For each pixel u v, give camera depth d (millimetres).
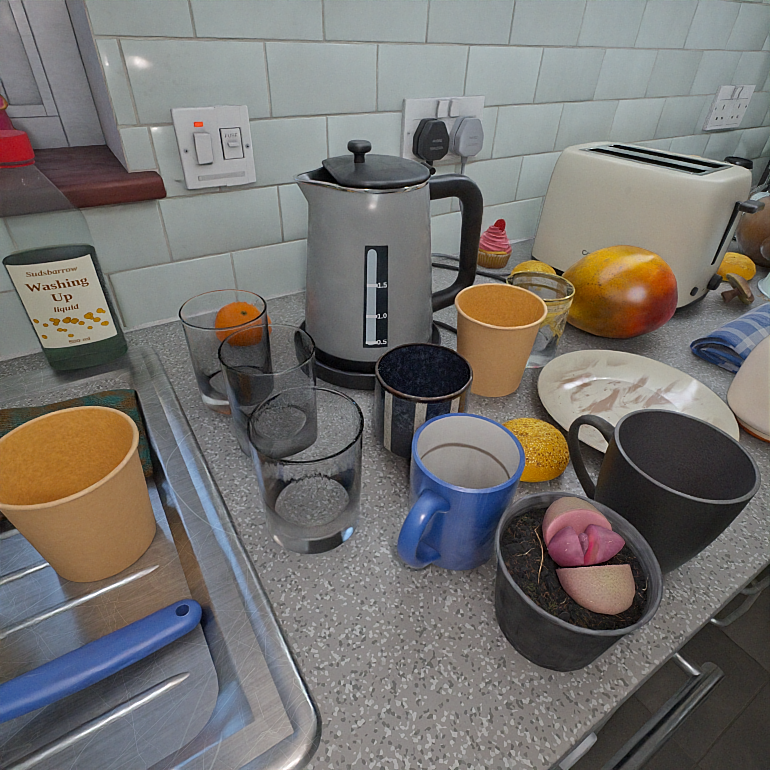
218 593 346
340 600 347
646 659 321
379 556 377
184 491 419
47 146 625
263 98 576
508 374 522
